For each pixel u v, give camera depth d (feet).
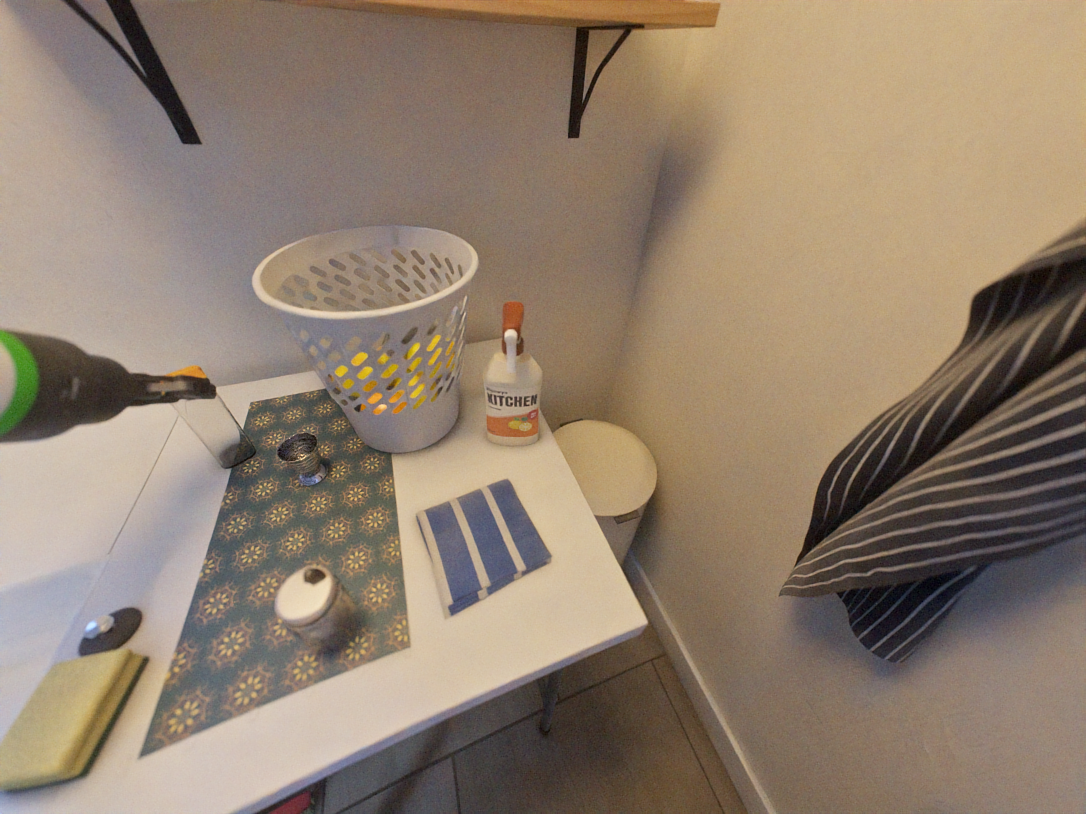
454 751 3.367
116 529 1.793
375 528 1.826
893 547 1.364
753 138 2.014
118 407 1.365
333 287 2.093
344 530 1.813
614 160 2.575
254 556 1.709
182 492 1.939
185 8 1.619
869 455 1.477
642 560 4.167
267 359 2.621
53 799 1.195
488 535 1.807
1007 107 1.242
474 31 1.937
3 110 1.642
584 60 2.160
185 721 1.314
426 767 3.294
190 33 1.660
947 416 1.247
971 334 1.296
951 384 1.235
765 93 1.914
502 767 3.304
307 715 1.326
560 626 1.547
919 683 1.803
